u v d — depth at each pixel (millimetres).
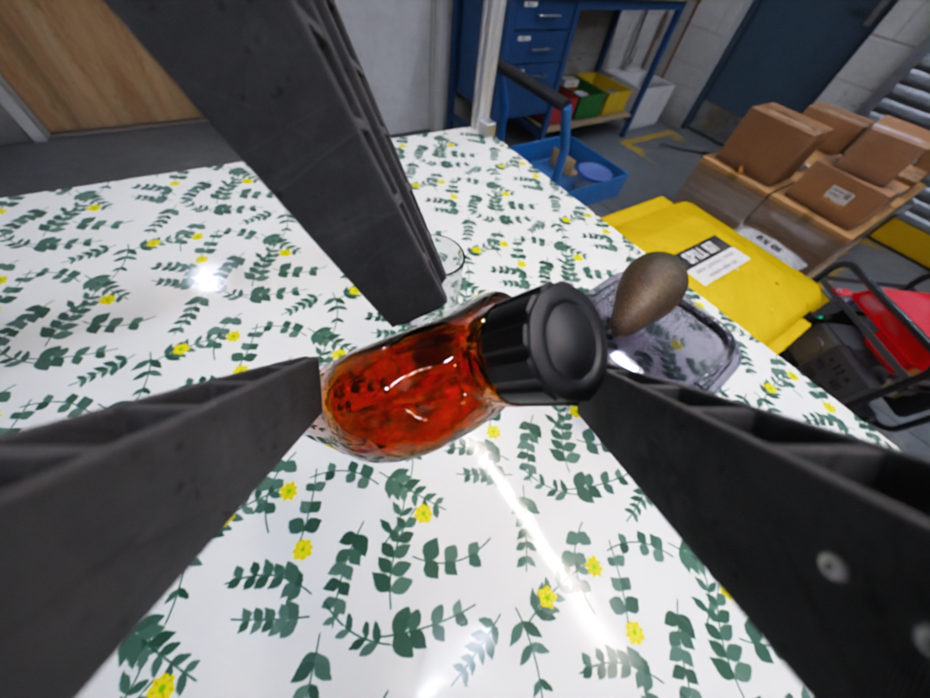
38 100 1901
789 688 261
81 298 384
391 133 2509
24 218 443
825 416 416
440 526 295
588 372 83
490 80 684
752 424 61
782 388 433
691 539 57
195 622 242
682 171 2780
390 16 2007
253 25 53
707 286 706
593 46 2840
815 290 763
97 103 2025
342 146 65
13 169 1796
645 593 285
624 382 80
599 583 285
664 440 65
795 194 1585
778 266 786
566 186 1042
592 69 3006
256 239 473
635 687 250
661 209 908
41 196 470
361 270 83
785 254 1447
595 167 1015
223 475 59
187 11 51
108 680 221
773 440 58
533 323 74
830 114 1913
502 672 246
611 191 1011
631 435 76
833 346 1326
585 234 578
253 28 53
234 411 62
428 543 287
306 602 255
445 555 283
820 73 2519
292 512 288
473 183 628
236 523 279
